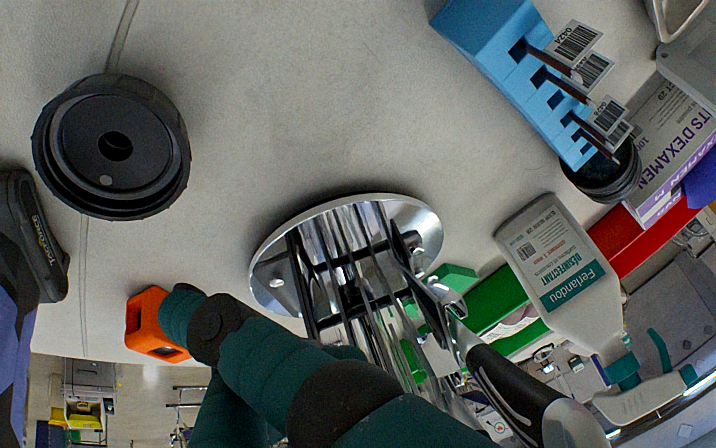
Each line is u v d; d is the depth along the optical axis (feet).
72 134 0.343
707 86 0.556
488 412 20.364
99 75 0.311
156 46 0.390
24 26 0.272
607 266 0.867
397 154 0.718
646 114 0.850
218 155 0.572
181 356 0.808
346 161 0.688
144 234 0.646
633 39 0.635
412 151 0.725
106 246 0.628
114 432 11.293
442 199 0.899
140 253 0.682
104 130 0.361
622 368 0.743
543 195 1.067
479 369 0.421
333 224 0.729
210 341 0.209
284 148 0.612
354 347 0.363
